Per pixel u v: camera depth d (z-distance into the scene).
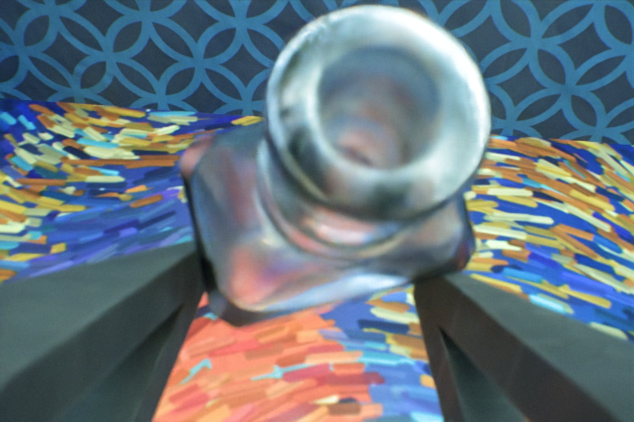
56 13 0.586
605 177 0.600
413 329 0.458
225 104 0.647
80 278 0.084
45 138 0.614
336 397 0.414
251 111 0.650
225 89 0.633
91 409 0.092
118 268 0.092
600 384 0.066
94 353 0.072
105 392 0.094
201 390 0.414
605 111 0.615
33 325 0.066
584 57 0.574
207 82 0.629
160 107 0.656
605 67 0.580
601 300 0.485
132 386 0.096
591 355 0.075
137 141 0.615
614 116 0.618
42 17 0.590
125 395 0.094
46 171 0.576
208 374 0.423
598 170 0.607
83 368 0.069
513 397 0.081
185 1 0.567
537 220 0.550
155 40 0.598
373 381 0.424
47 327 0.066
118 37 0.599
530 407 0.076
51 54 0.619
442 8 0.551
